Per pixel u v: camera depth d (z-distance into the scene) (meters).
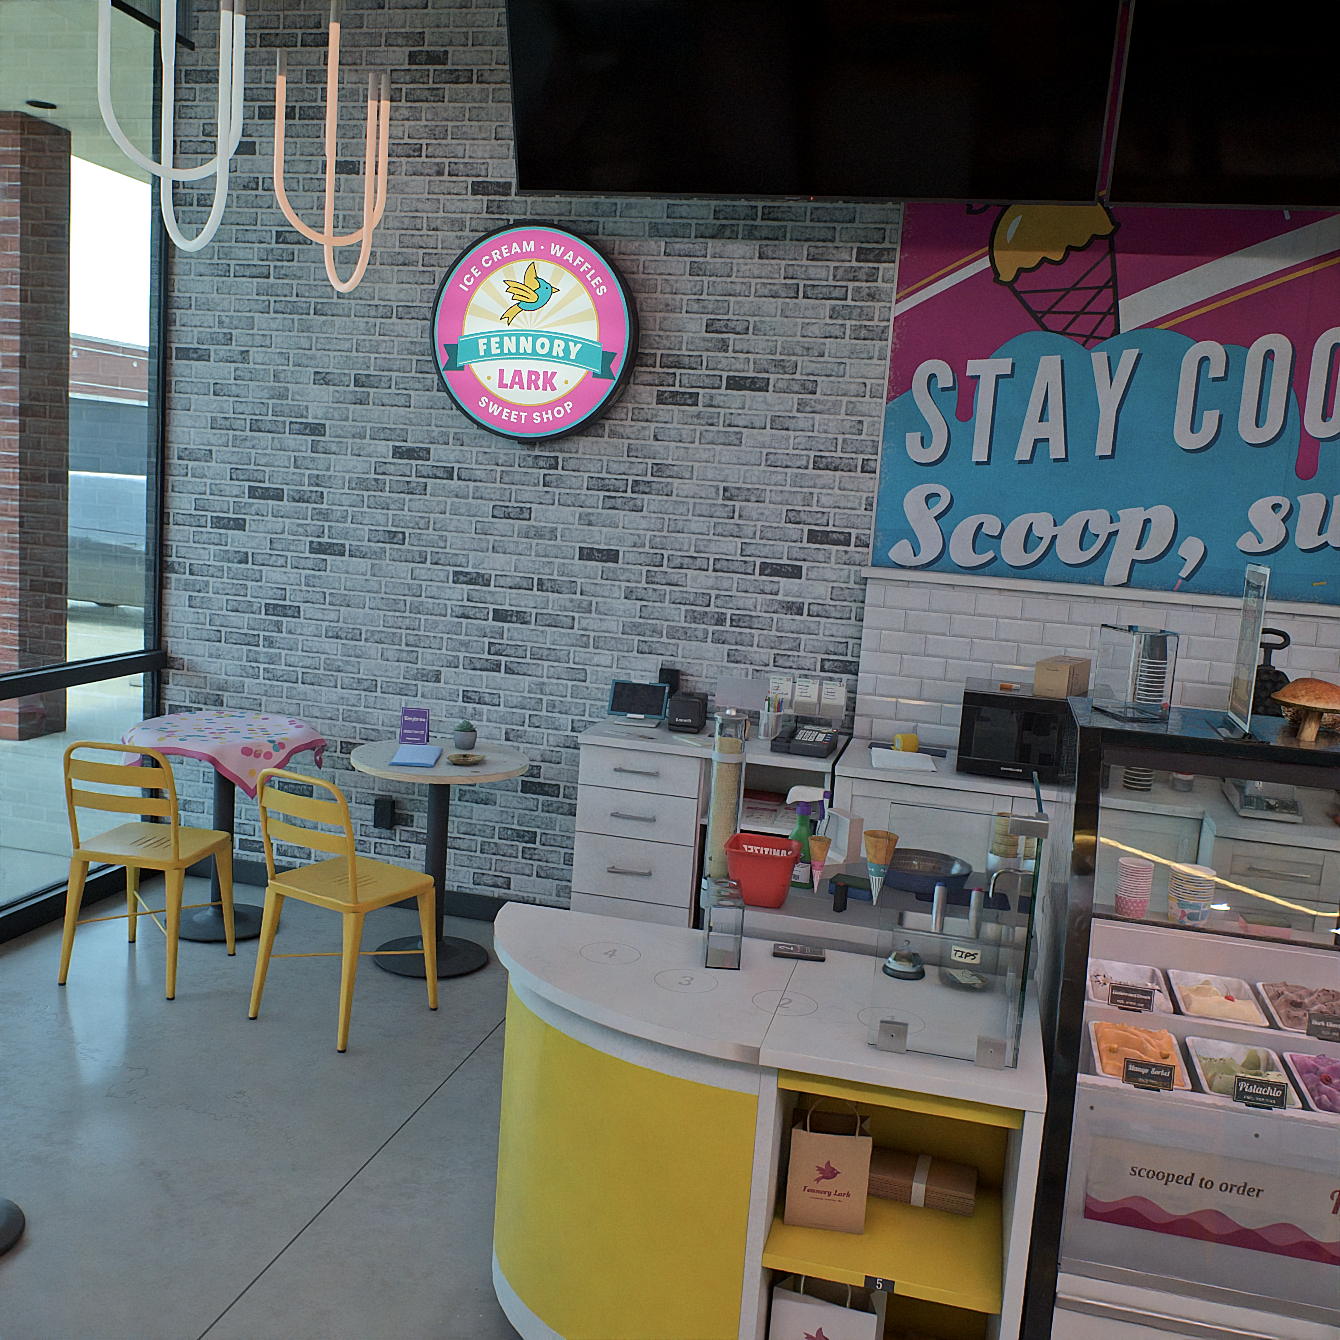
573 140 4.269
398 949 4.816
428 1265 2.979
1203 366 4.414
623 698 4.758
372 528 5.198
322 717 5.348
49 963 4.535
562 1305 2.494
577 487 4.981
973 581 4.540
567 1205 2.469
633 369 4.862
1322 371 4.331
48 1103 3.582
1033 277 4.508
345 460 5.192
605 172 4.289
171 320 5.299
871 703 4.694
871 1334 2.377
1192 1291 2.253
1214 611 4.388
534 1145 2.542
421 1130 3.580
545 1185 2.516
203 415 5.315
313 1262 2.960
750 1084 2.259
